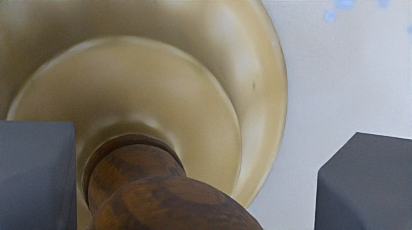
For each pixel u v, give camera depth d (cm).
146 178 15.9
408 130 28.3
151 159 18.4
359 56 27.7
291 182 28.1
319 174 11.2
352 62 27.7
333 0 27.3
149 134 20.3
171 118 21.2
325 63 27.6
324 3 27.3
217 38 24.8
